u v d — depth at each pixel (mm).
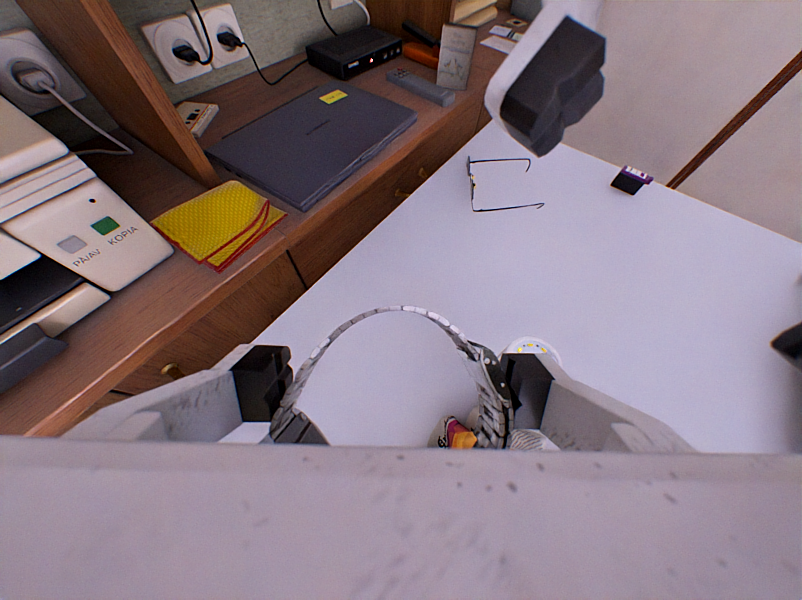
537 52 53
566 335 379
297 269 501
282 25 632
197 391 67
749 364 373
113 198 282
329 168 442
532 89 53
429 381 338
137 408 58
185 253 360
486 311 391
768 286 444
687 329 395
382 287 401
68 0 259
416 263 426
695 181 1032
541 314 394
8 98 387
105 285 316
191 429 68
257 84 606
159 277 353
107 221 284
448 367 348
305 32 681
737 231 505
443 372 344
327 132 491
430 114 584
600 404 66
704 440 322
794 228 960
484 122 852
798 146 832
